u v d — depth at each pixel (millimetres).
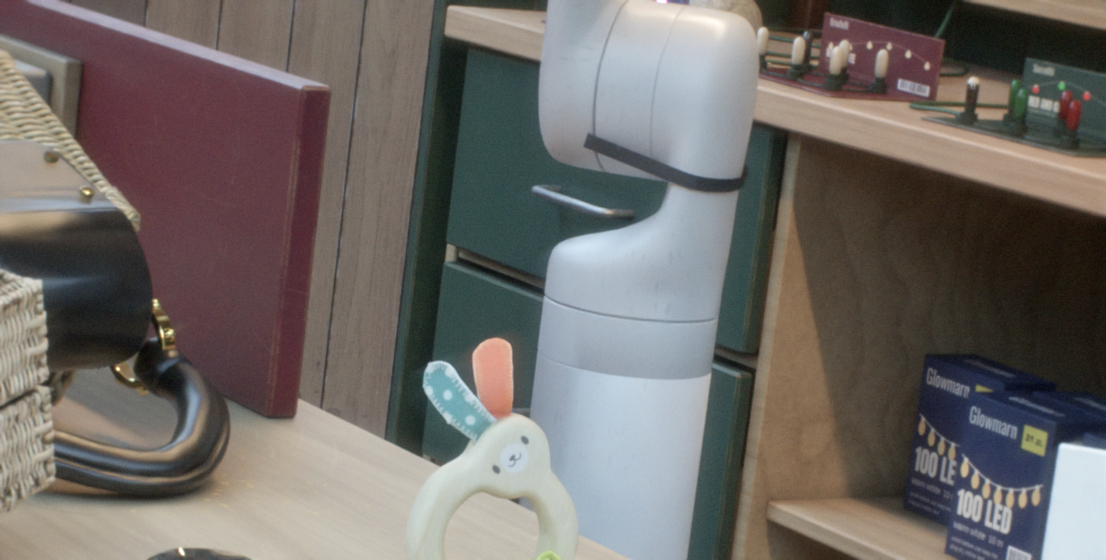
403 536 1455
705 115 1661
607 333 1691
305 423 1659
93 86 1823
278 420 1659
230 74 1688
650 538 1716
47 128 1597
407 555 1310
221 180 1697
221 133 1697
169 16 4716
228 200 1691
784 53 3550
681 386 1705
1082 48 3612
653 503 1712
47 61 1847
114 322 1518
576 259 1698
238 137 1681
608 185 3454
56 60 1838
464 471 1304
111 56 1804
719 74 1663
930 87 3248
